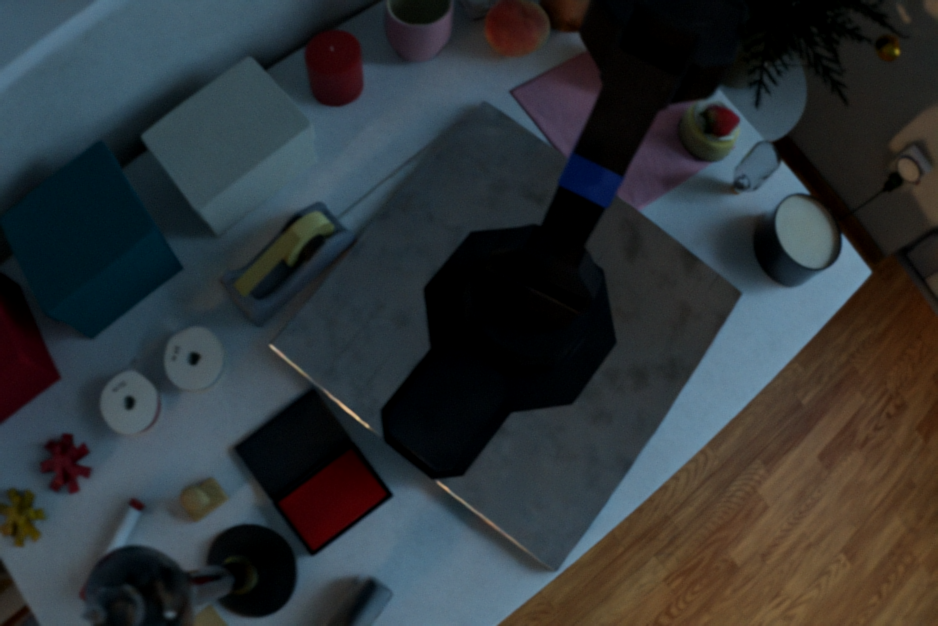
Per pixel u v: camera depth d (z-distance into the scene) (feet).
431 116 2.930
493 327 2.380
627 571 4.860
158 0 2.257
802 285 2.843
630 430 2.592
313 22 2.996
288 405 2.597
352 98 2.901
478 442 2.521
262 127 2.551
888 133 4.668
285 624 2.394
